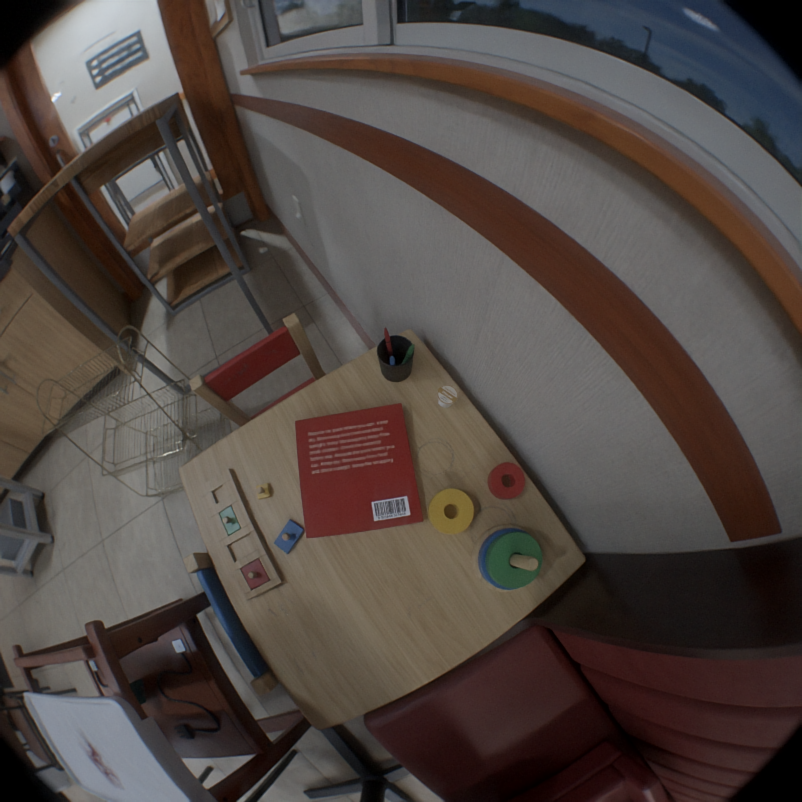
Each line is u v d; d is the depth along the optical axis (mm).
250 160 1243
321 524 452
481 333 454
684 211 120
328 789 466
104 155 531
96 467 995
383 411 517
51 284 660
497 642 404
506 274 333
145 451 933
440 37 211
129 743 112
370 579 427
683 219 124
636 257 178
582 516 438
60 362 829
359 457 490
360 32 251
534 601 399
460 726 341
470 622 393
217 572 426
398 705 375
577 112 118
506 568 376
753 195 75
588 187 178
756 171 69
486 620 393
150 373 1186
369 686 351
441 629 391
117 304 1241
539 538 441
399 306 686
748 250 77
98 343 960
